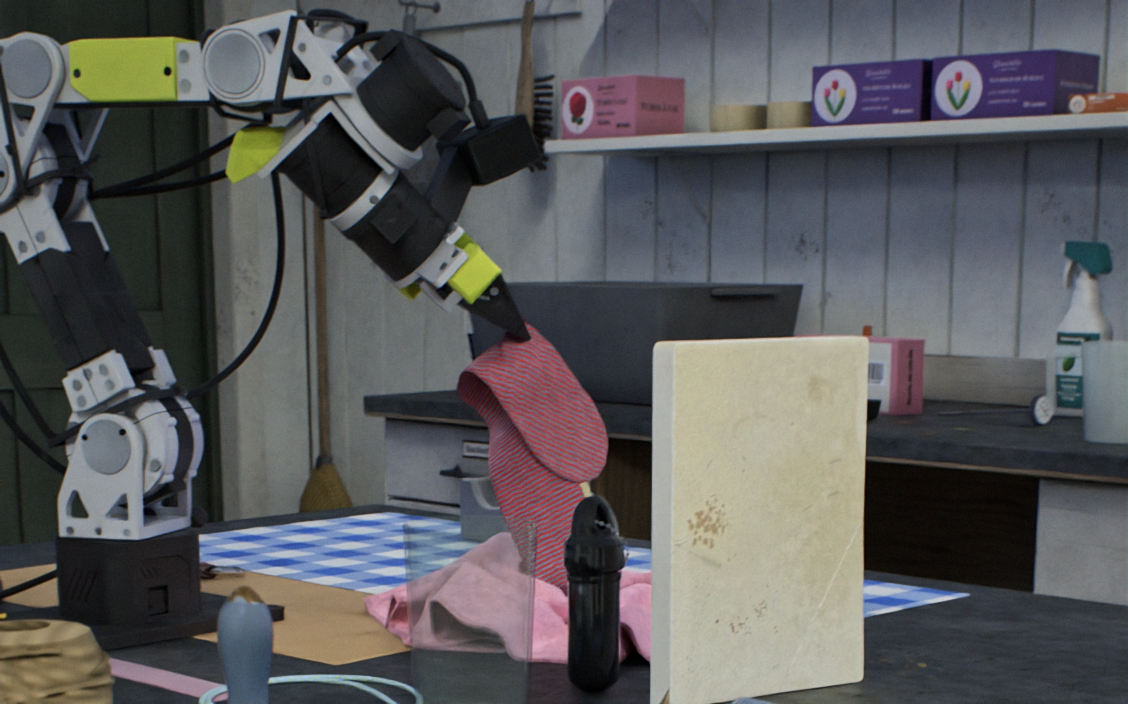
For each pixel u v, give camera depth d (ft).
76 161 4.535
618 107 12.218
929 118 10.808
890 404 10.676
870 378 10.761
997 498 11.550
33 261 4.485
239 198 15.119
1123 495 8.764
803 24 12.043
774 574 3.953
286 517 6.634
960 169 11.444
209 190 15.205
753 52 12.335
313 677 4.112
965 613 4.904
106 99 4.348
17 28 14.015
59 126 4.521
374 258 4.403
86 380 4.489
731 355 3.792
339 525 6.418
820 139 11.128
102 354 4.495
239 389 15.385
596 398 11.537
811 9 11.986
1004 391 11.377
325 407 15.278
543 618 4.463
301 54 4.177
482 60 13.975
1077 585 8.993
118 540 4.555
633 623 4.342
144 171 14.941
